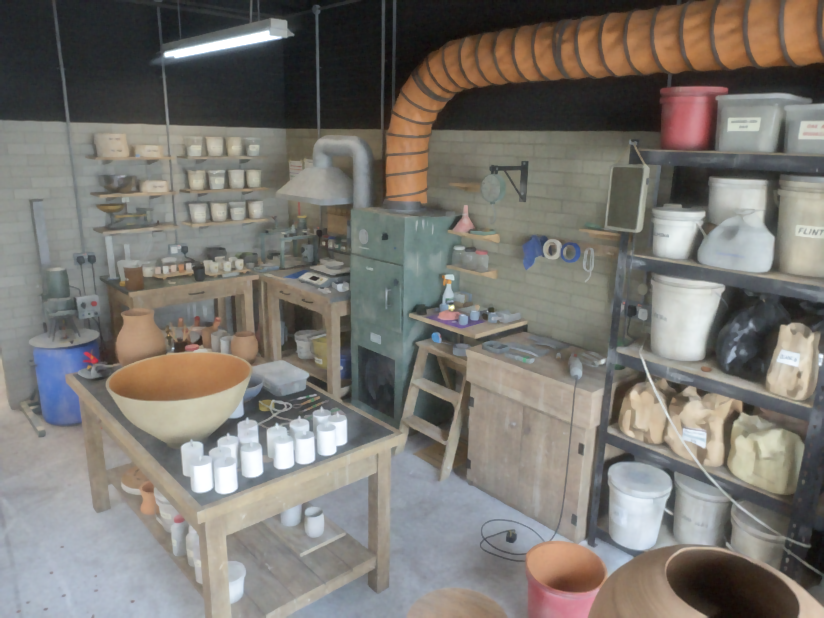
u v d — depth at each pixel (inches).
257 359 134.18
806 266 91.93
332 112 197.01
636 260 107.29
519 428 129.81
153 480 98.35
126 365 108.16
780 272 95.37
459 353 146.66
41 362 165.28
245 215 215.38
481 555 121.00
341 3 183.50
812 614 51.50
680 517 116.44
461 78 138.21
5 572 113.49
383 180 183.27
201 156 193.91
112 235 185.60
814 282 88.87
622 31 107.90
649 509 112.67
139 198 190.87
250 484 87.54
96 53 175.03
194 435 93.90
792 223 92.23
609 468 119.04
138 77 183.55
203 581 87.98
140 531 125.99
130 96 183.19
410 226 151.33
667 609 52.00
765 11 91.61
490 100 149.73
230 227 212.63
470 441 141.53
